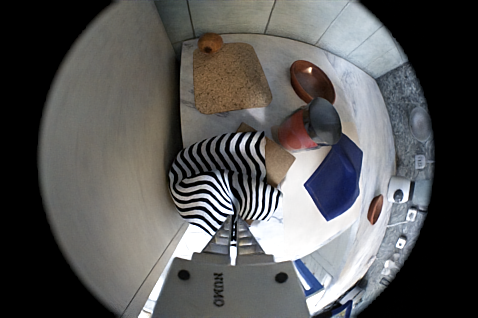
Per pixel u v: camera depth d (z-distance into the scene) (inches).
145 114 5.12
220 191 6.52
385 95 10.20
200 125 7.91
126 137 3.59
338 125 4.48
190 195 6.31
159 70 6.36
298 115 5.56
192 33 7.44
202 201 6.61
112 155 2.73
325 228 8.28
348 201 7.43
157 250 3.64
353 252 8.79
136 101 4.21
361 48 5.73
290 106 8.47
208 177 6.33
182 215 6.42
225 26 7.38
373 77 11.01
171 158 8.19
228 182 5.60
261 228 7.93
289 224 8.02
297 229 8.06
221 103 7.91
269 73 8.49
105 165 2.34
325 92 8.35
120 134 3.22
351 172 7.63
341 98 9.14
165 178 6.72
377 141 9.72
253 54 8.32
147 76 4.91
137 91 4.18
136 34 2.53
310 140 5.33
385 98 10.56
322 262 16.20
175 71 9.94
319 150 8.44
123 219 2.57
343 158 7.66
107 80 2.02
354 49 6.83
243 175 6.07
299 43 9.16
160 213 5.13
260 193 6.26
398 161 9.94
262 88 8.19
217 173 6.23
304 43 9.25
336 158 8.52
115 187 2.64
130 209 3.11
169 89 8.59
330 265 13.32
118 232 2.09
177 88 10.77
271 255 2.50
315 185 8.24
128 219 2.81
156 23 3.84
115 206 2.40
